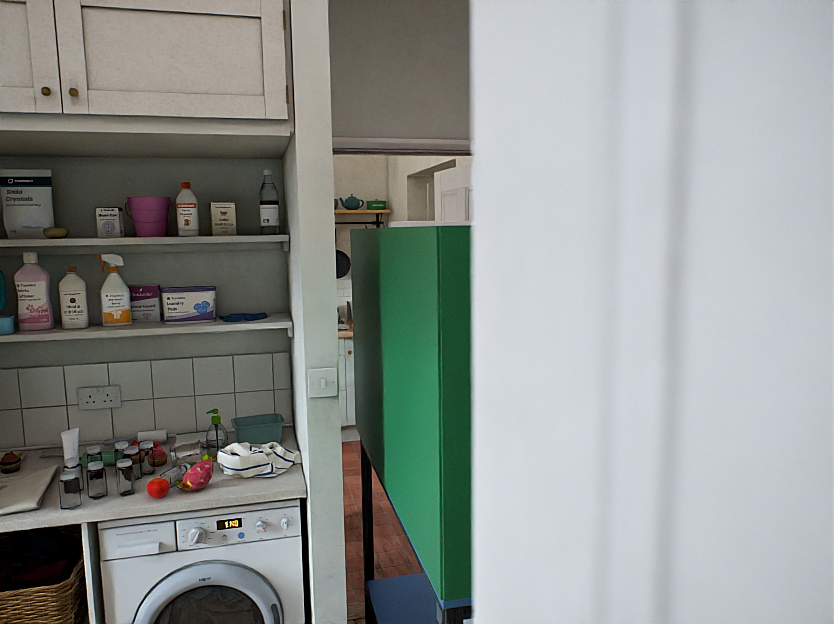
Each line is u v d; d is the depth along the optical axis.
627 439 0.176
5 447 2.350
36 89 1.600
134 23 1.643
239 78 1.722
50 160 2.280
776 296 0.130
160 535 1.930
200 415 2.509
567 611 0.207
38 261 2.310
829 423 0.119
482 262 0.277
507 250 0.246
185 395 2.486
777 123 0.128
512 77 0.234
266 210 2.301
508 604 0.263
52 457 2.284
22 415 2.355
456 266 1.290
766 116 0.131
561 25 0.193
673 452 0.167
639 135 0.164
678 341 0.163
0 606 1.827
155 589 1.929
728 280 0.144
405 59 2.546
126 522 1.902
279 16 1.720
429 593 2.570
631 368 0.173
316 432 1.886
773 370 0.132
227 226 2.319
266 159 2.462
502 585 0.269
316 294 1.836
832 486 0.119
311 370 1.850
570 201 0.192
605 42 0.171
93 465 1.906
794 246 0.125
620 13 0.168
